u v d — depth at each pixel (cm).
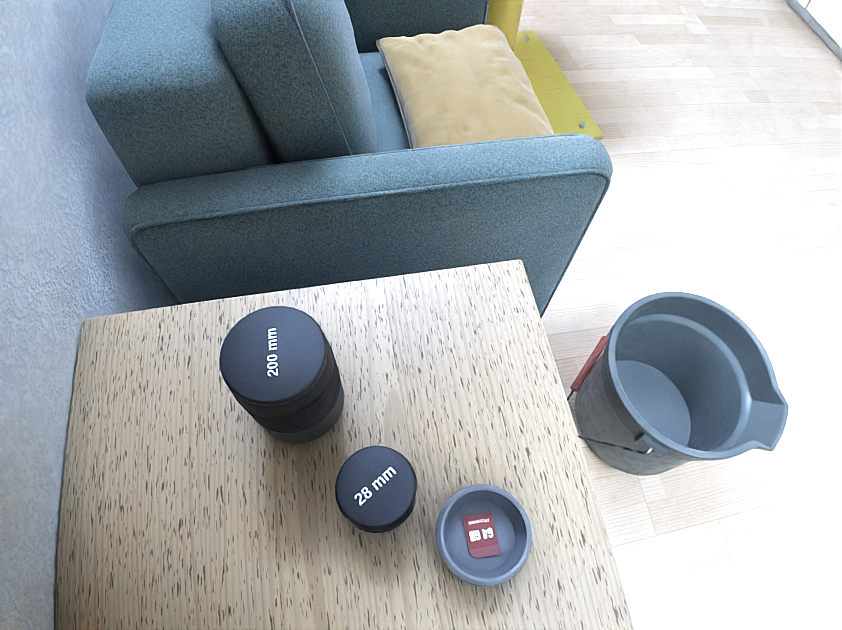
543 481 41.1
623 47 163.8
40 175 42.6
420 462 41.6
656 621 84.5
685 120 147.0
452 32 81.5
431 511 39.8
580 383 96.4
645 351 103.6
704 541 91.1
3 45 37.2
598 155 55.3
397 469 36.4
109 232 55.5
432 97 72.4
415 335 47.2
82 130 51.1
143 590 36.2
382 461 36.7
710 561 89.4
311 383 32.2
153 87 43.5
